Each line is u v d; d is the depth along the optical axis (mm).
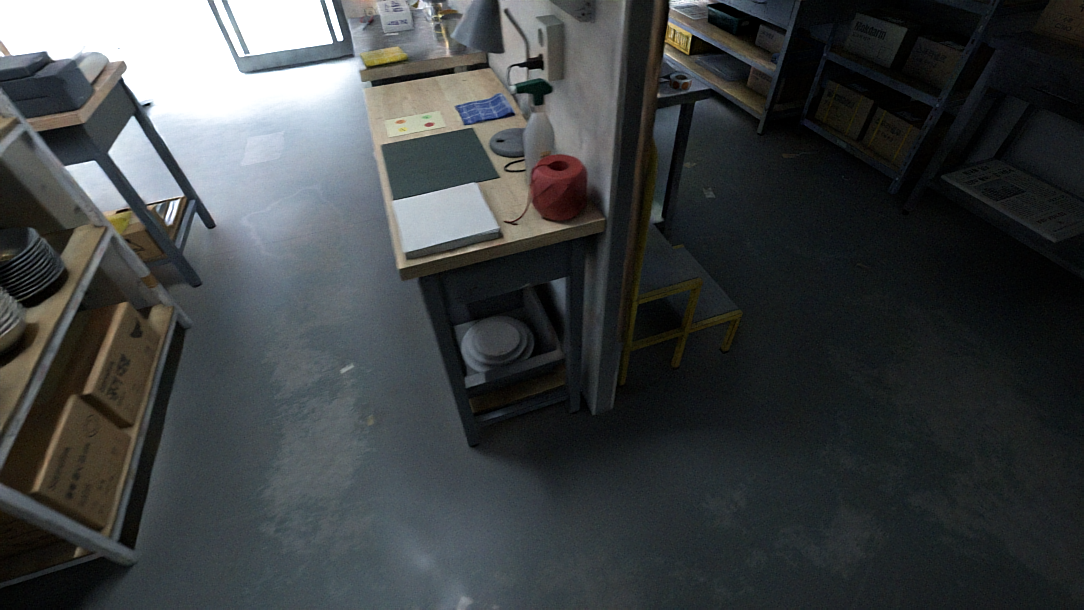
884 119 2542
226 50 4693
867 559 1315
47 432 1242
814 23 2636
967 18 2386
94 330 1569
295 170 2945
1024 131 2287
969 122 2507
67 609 1285
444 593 1294
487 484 1507
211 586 1320
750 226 2396
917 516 1390
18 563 1242
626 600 1269
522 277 1149
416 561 1354
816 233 2340
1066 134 2138
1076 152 2121
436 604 1276
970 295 2011
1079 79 1642
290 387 1794
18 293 1329
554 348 1555
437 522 1429
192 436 1658
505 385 1582
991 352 1798
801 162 2816
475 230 1008
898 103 2580
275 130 3357
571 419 1661
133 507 1484
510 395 1574
